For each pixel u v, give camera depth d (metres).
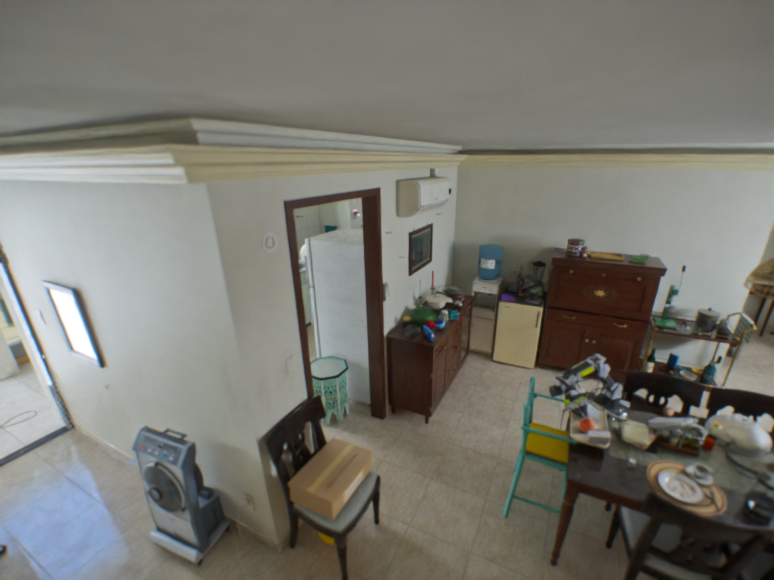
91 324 2.330
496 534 2.323
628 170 3.532
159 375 2.135
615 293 3.539
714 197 3.309
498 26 0.414
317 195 2.038
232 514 2.344
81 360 2.623
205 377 1.904
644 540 1.666
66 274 2.252
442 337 3.130
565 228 3.955
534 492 2.621
